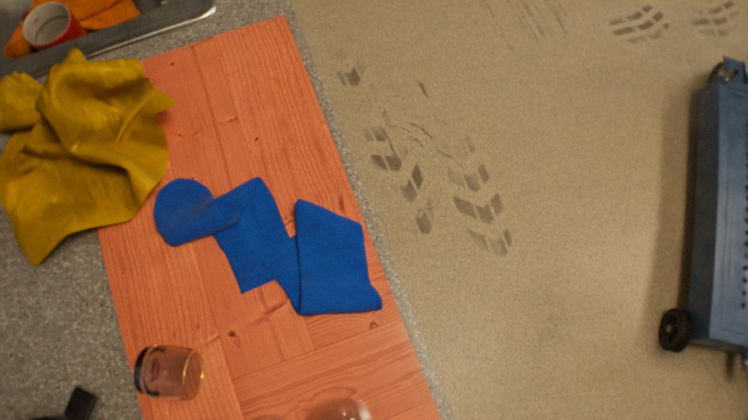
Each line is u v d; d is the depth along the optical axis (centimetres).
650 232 149.5
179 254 52.8
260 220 53.8
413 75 163.2
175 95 58.1
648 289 144.4
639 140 158.3
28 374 49.1
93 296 51.6
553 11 171.9
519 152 156.2
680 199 152.7
